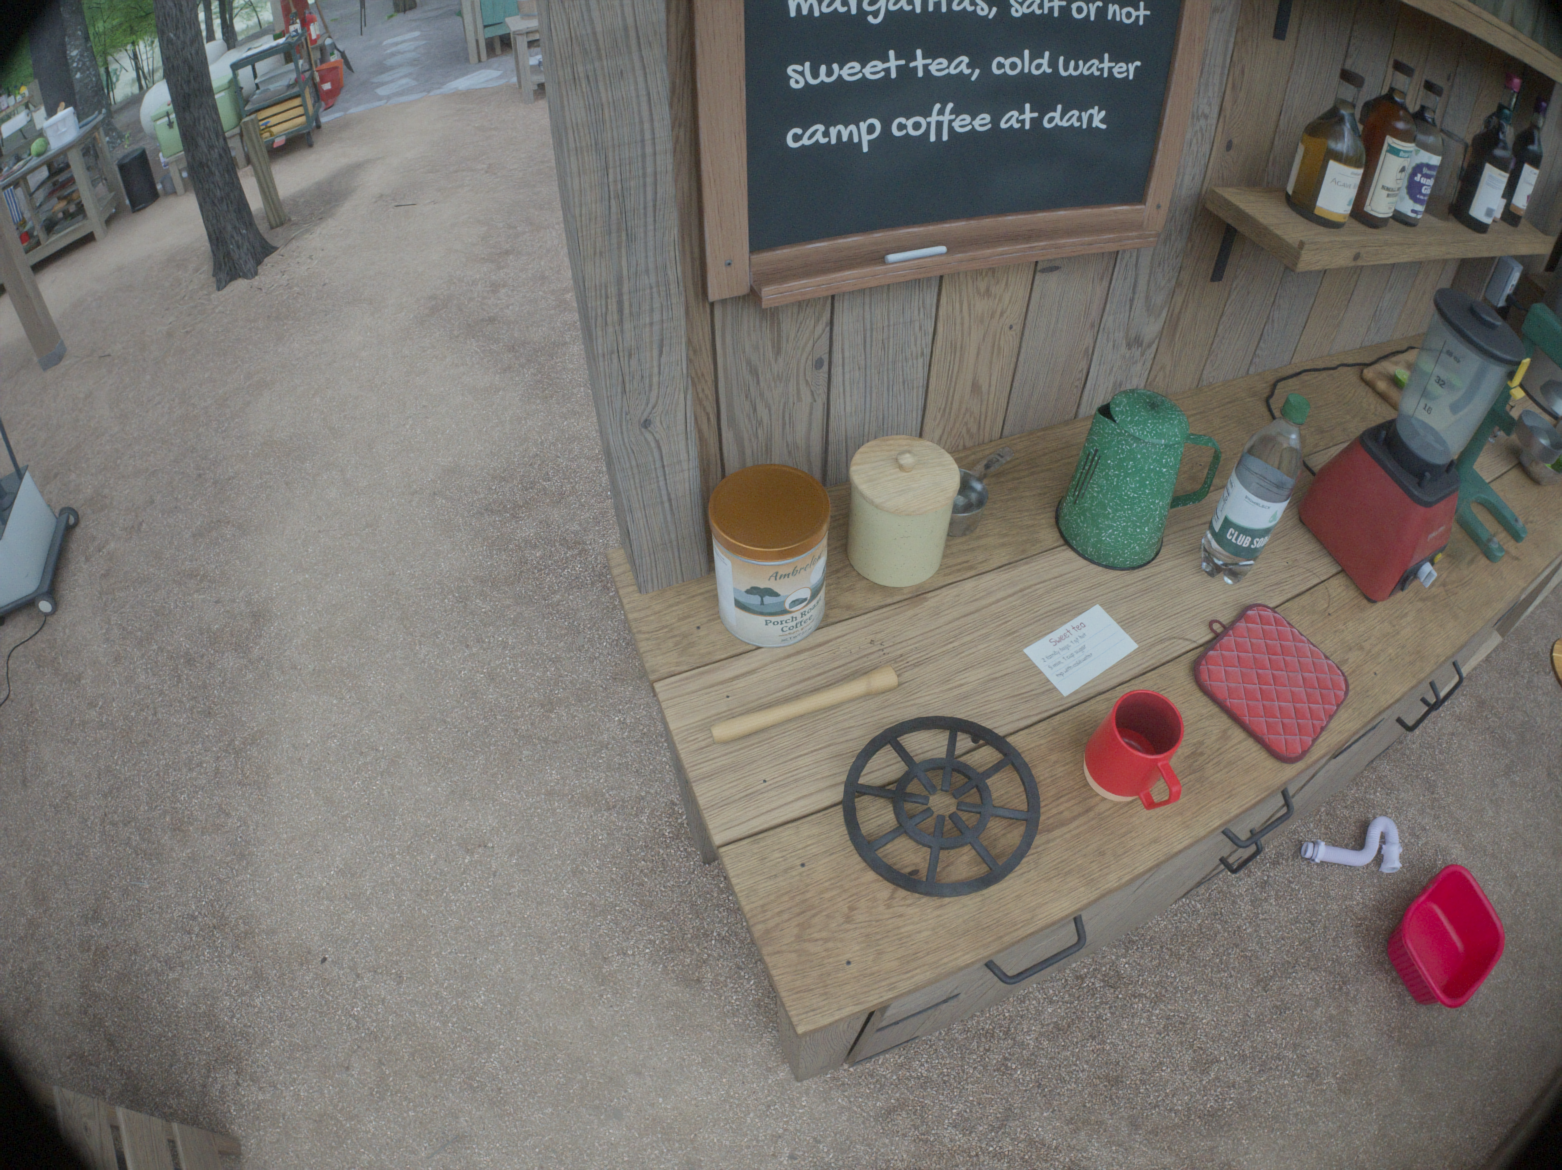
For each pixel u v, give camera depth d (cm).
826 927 74.5
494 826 172.8
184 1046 126.3
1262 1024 139.5
